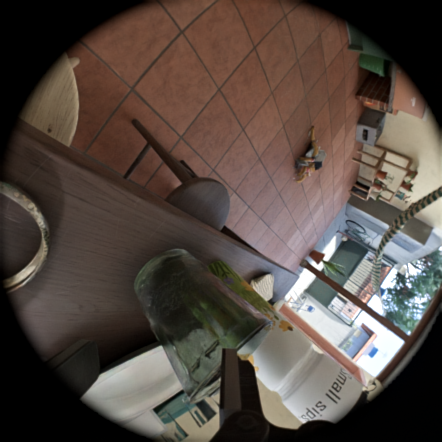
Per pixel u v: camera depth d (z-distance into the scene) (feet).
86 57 1.796
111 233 0.430
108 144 2.470
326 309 24.011
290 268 13.302
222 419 0.173
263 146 4.641
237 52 2.947
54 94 0.863
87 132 2.226
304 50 3.851
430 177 8.686
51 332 0.436
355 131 8.527
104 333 0.577
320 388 0.472
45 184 0.296
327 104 5.637
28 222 0.302
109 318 0.559
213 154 3.758
